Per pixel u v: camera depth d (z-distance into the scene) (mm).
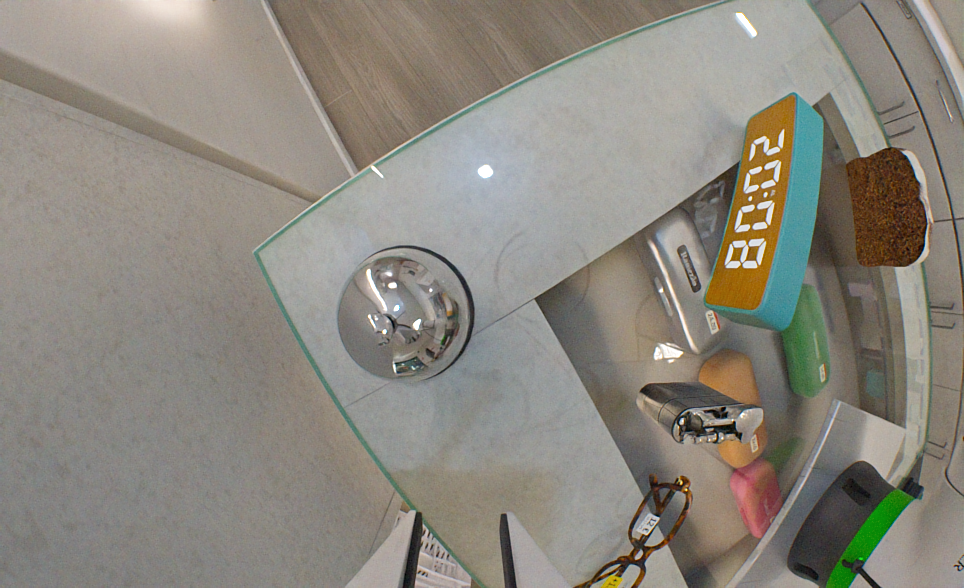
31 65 90
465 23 1147
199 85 359
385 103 1163
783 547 192
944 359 465
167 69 288
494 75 1143
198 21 418
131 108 211
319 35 1176
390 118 1162
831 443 190
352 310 173
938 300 492
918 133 416
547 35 1132
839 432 190
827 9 673
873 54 455
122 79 201
